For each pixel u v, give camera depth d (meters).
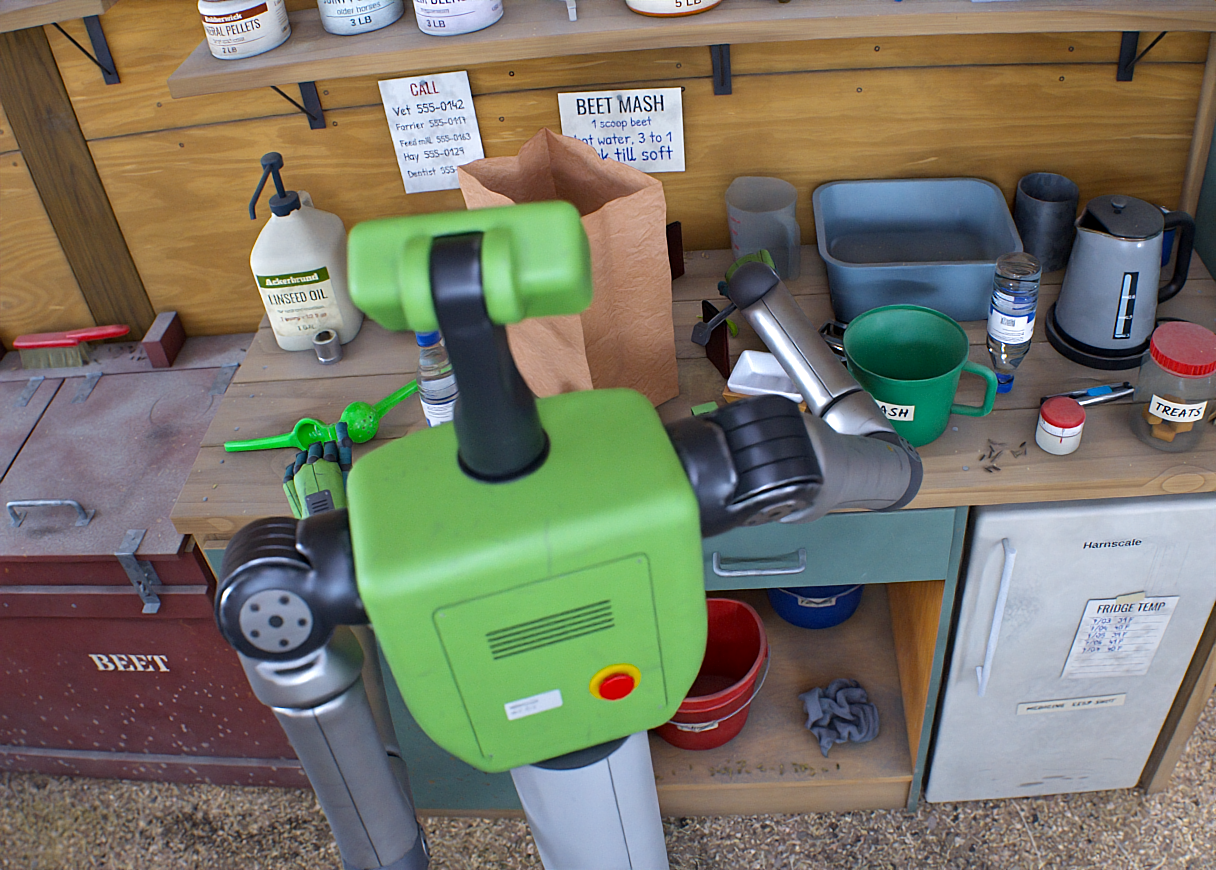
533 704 0.957
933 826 2.007
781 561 1.543
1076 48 1.660
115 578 1.720
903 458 1.259
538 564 0.853
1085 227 1.587
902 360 1.575
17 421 1.936
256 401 1.716
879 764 1.975
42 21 1.476
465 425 0.865
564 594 0.880
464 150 1.815
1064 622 1.642
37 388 2.012
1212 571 1.561
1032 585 1.586
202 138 1.809
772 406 0.983
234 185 1.870
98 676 1.913
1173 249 1.820
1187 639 1.669
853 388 1.362
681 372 1.675
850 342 1.509
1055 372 1.599
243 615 0.888
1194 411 1.394
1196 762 2.043
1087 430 1.498
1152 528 1.502
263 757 2.061
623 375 1.563
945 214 1.834
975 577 1.577
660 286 1.495
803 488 0.969
